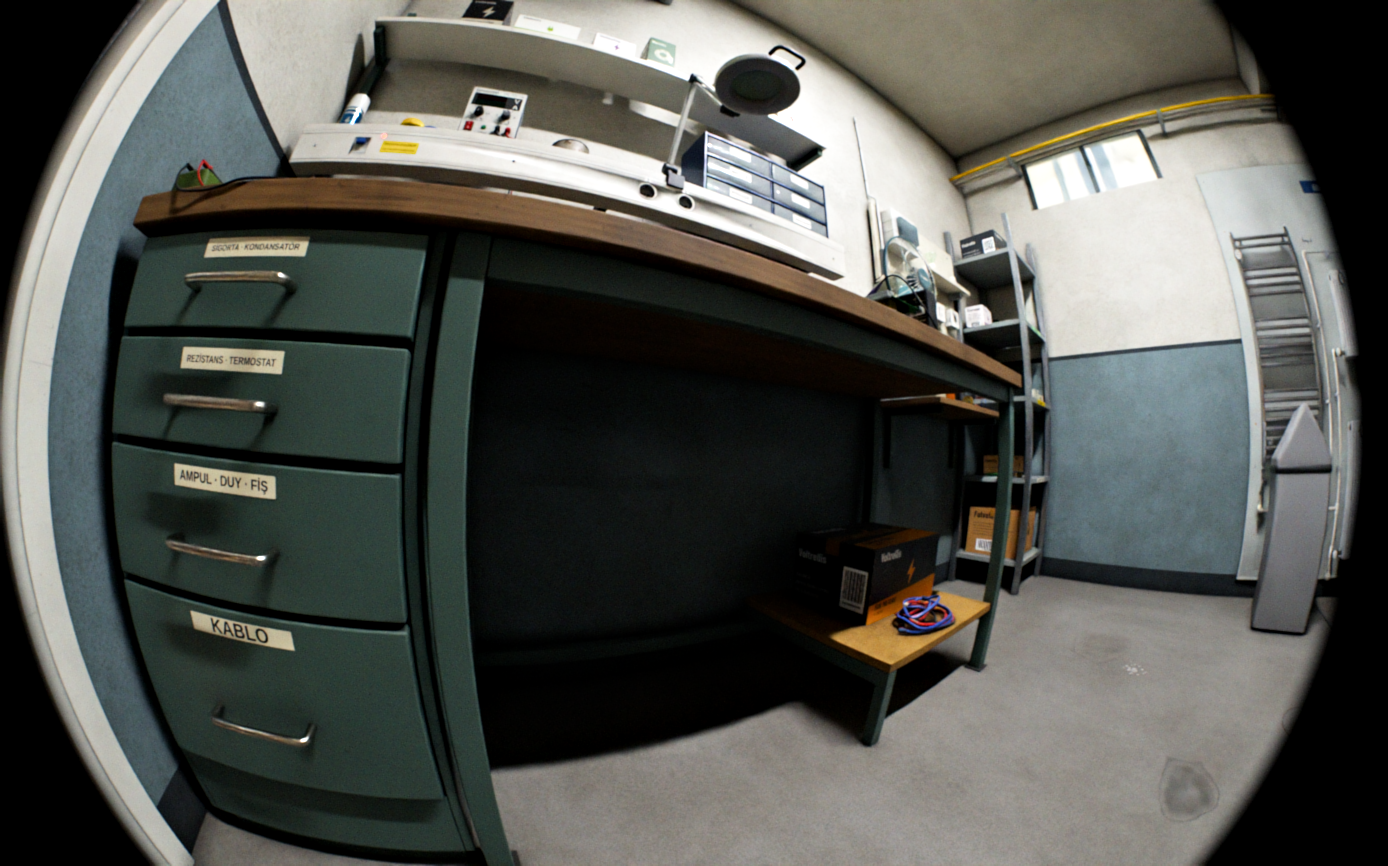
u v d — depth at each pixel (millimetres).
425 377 383
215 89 200
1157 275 1087
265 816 191
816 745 736
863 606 939
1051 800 346
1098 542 1420
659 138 1157
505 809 493
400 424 348
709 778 645
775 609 1072
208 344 239
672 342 870
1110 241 1328
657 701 938
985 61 1285
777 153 1307
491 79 906
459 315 381
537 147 770
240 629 240
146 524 182
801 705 911
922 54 1420
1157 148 848
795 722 836
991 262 1778
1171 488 1053
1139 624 833
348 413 322
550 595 989
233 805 162
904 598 1012
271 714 240
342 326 318
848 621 963
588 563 1038
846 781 599
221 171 324
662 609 1128
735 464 1247
